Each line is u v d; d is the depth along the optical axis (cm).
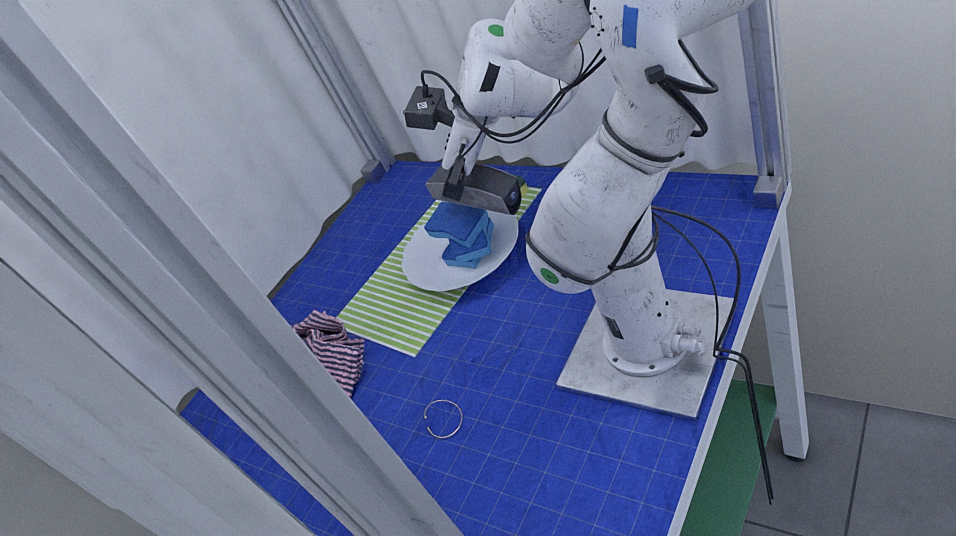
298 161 152.3
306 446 35.7
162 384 132.2
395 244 145.8
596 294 94.8
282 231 149.1
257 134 143.4
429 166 161.7
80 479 100.7
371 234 151.2
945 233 131.9
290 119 148.2
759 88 106.6
